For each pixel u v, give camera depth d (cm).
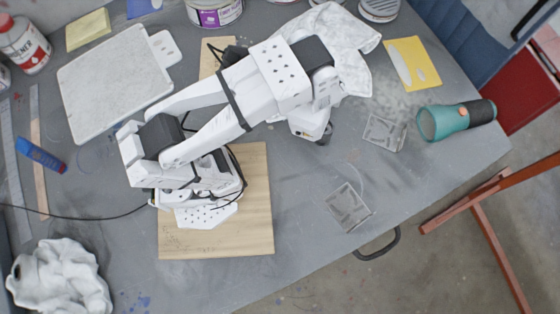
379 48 60.0
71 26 60.2
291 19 61.9
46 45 56.9
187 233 46.6
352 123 54.6
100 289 44.1
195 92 25.3
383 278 130.8
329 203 50.0
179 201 40.7
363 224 49.2
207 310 44.6
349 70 56.3
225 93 24.7
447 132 49.2
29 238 46.6
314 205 50.0
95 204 49.3
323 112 30.7
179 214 46.0
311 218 49.4
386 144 53.3
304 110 31.0
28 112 54.8
